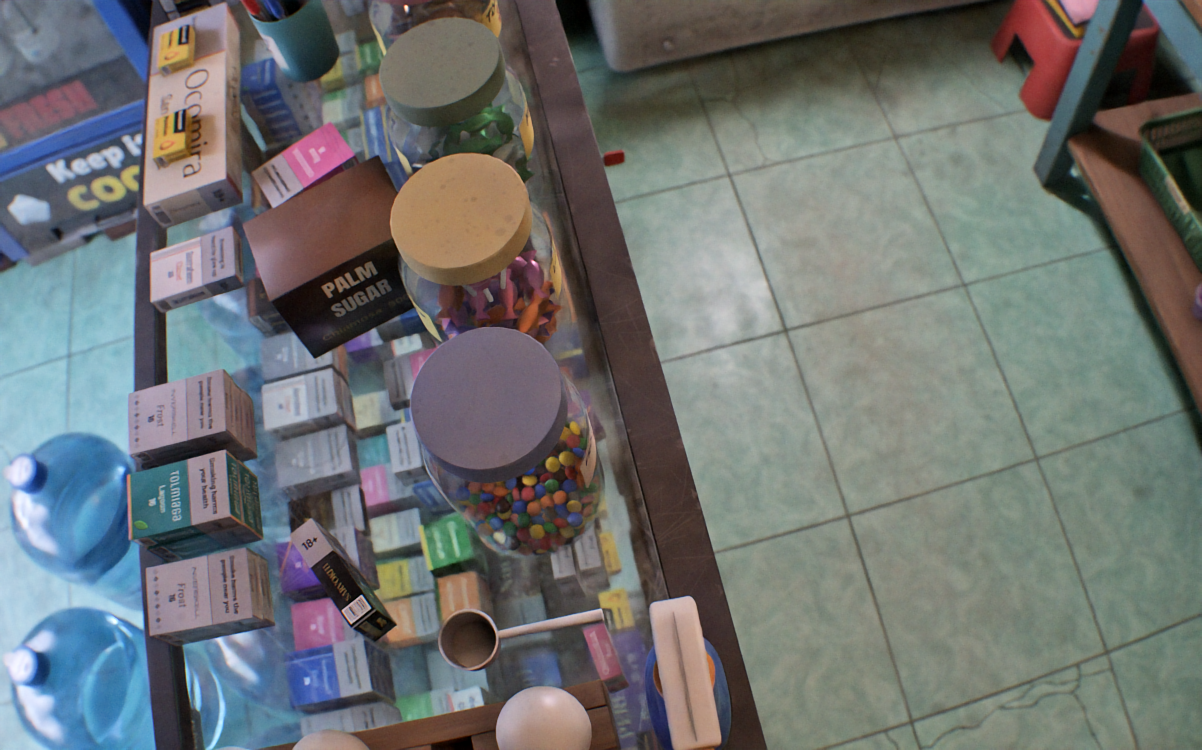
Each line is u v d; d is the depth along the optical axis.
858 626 1.726
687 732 0.458
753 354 1.977
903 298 1.996
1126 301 1.938
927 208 2.083
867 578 1.763
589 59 2.356
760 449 1.891
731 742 0.662
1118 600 1.681
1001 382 1.894
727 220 2.118
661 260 2.091
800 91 2.252
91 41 1.998
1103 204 1.840
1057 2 1.985
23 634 1.868
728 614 0.701
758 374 1.958
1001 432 1.851
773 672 1.708
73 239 2.253
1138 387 1.855
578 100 0.916
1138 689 1.605
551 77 0.932
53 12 1.856
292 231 0.762
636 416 0.774
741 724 0.666
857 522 1.809
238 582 0.703
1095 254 1.993
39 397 2.117
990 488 1.806
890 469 1.845
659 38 2.175
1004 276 1.994
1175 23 1.419
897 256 2.039
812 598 1.758
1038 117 2.157
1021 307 1.959
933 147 2.150
